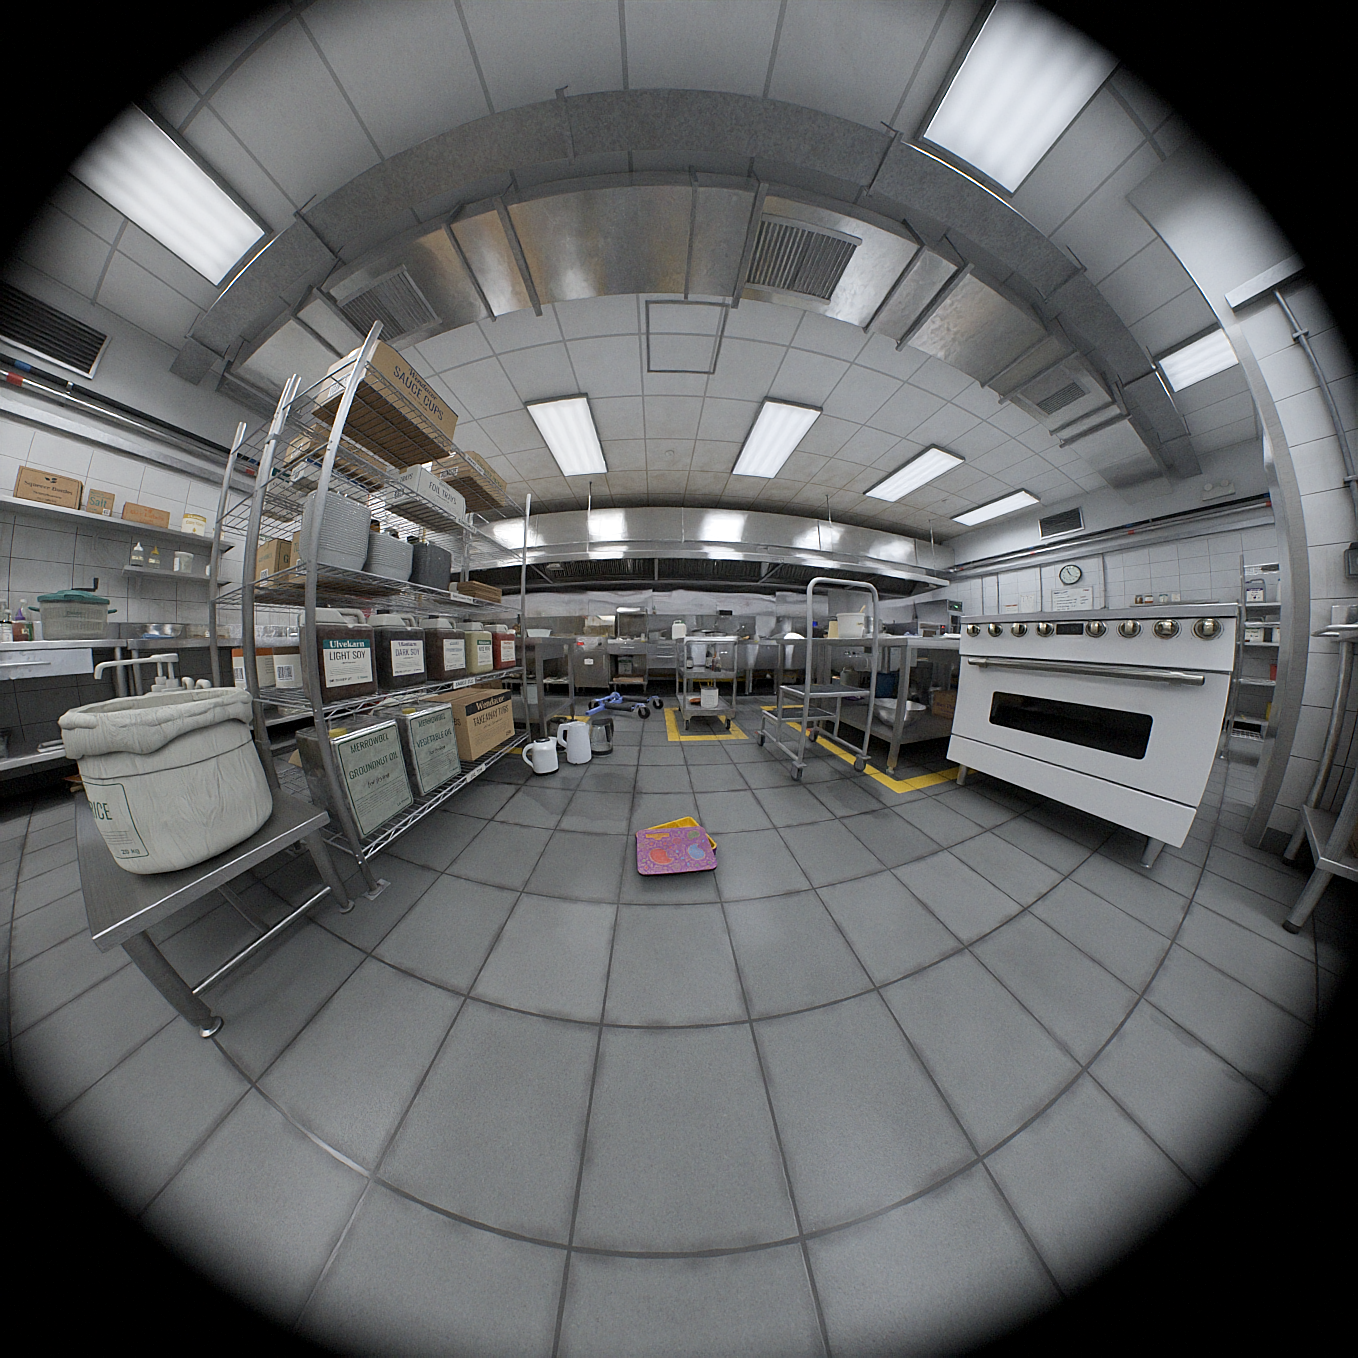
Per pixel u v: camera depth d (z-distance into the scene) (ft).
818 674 6.192
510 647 4.680
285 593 1.732
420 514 2.581
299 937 0.778
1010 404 2.965
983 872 1.368
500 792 3.592
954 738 2.917
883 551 11.839
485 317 2.660
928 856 1.825
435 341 3.265
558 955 1.355
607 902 1.897
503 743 5.603
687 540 12.121
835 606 14.081
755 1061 0.664
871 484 8.896
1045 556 6.287
